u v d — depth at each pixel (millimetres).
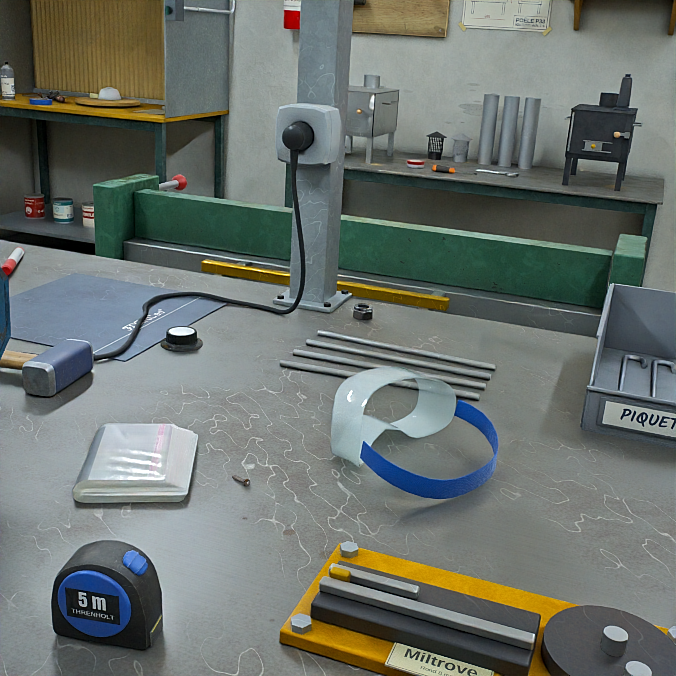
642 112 4002
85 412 943
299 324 1265
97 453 820
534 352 1208
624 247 1471
